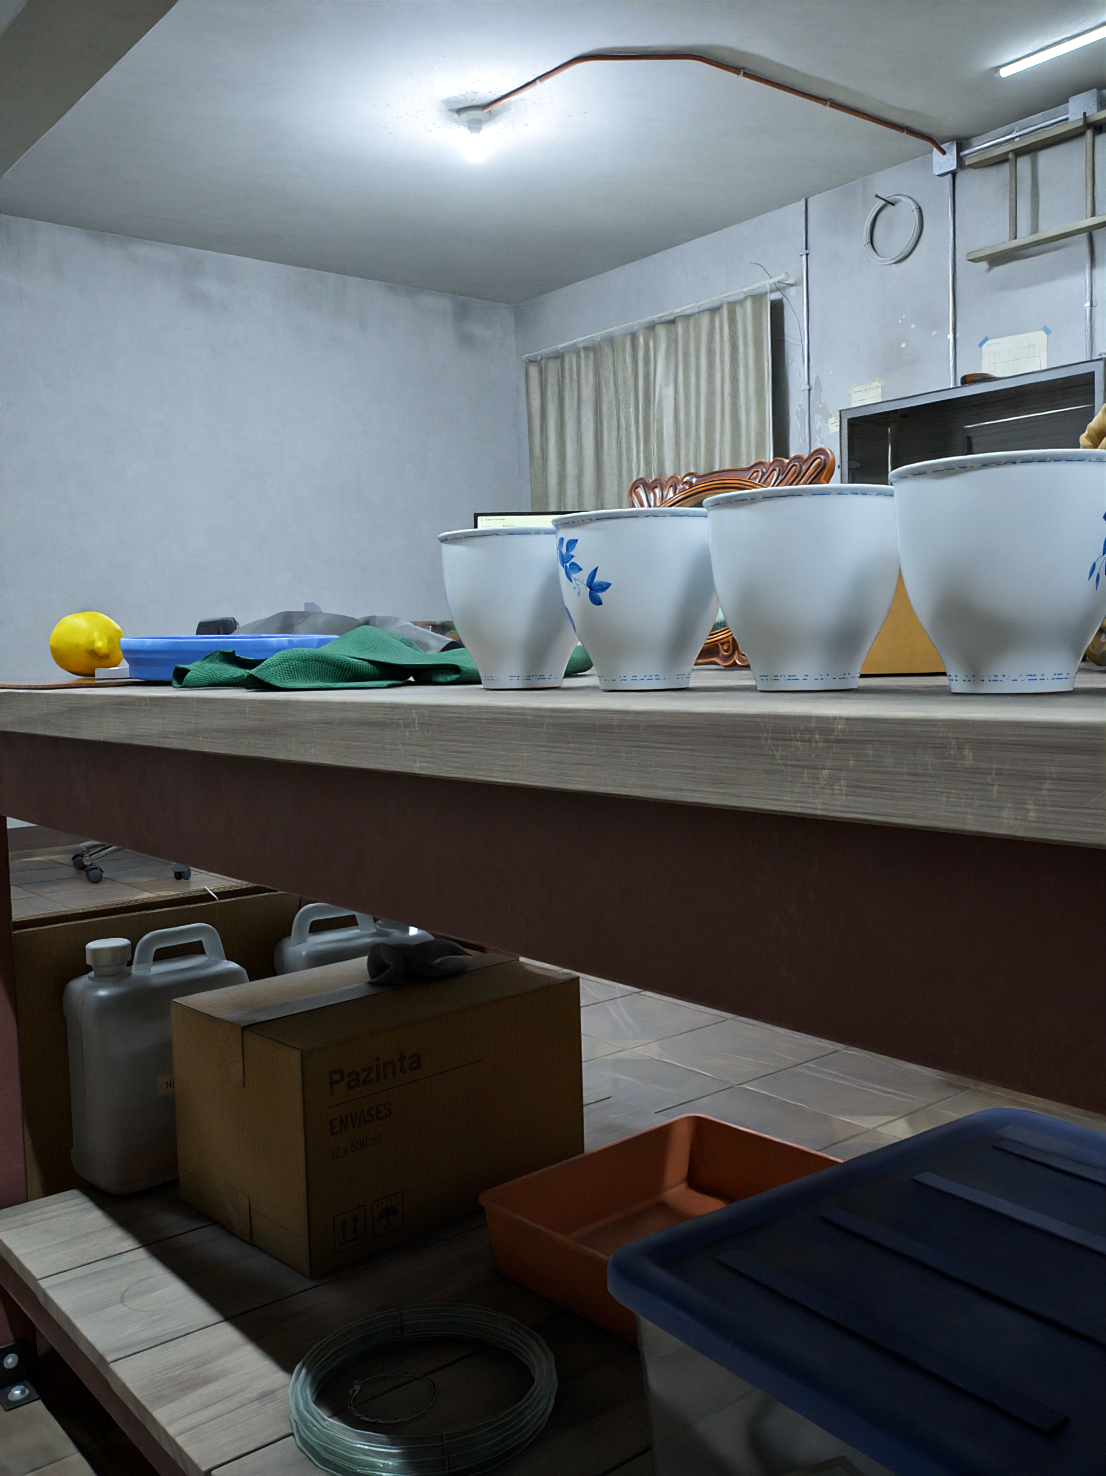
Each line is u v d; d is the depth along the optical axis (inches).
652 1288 30.04
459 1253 49.65
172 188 199.21
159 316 225.20
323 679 32.42
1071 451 17.32
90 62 137.51
